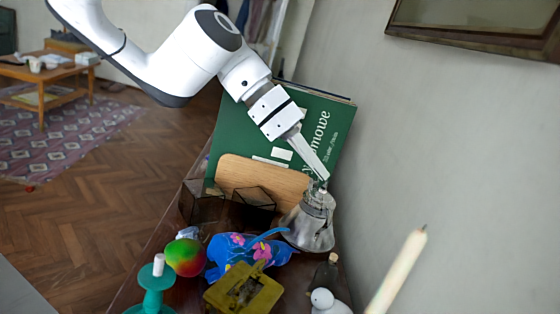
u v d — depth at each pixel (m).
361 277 0.687
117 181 2.280
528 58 0.372
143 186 2.310
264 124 0.623
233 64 0.577
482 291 0.370
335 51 1.644
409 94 0.689
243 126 0.791
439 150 0.528
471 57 0.506
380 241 0.646
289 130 0.609
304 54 3.208
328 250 0.730
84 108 3.234
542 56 0.342
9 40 3.841
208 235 0.713
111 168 2.407
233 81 0.586
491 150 0.413
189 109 4.053
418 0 0.722
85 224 1.825
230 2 5.651
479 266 0.383
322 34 2.291
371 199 0.743
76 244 1.679
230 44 0.509
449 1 0.582
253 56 0.590
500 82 0.429
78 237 1.725
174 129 3.370
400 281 0.343
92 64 3.029
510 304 0.331
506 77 0.420
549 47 0.338
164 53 0.510
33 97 2.702
